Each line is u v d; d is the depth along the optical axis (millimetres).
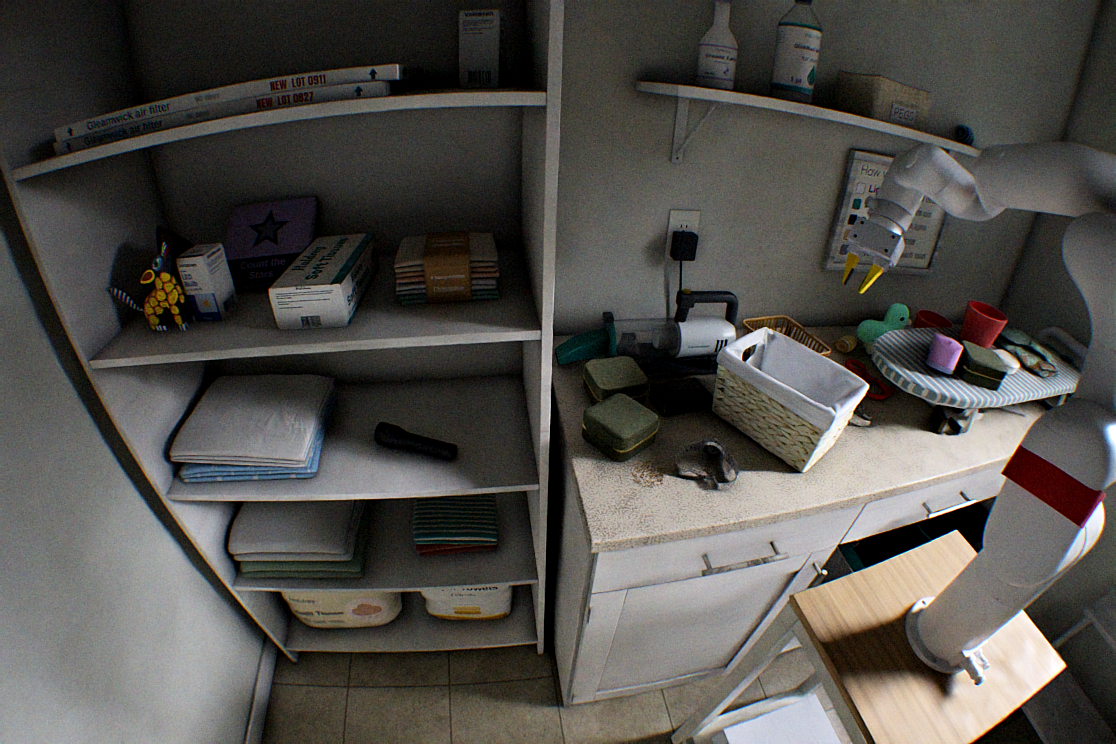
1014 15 742
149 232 731
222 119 443
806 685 1037
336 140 781
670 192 957
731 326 977
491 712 1147
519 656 1299
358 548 1024
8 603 405
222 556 929
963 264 1171
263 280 770
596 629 823
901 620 546
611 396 834
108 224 611
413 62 727
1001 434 826
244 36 636
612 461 772
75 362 613
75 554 559
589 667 941
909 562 628
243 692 985
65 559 534
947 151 956
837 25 770
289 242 793
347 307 663
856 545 1481
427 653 1285
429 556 1085
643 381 866
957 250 1138
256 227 792
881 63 821
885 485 719
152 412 742
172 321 676
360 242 774
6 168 387
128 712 576
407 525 1158
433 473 866
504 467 888
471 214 909
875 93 702
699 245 1037
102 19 498
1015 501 342
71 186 512
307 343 631
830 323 1220
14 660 387
